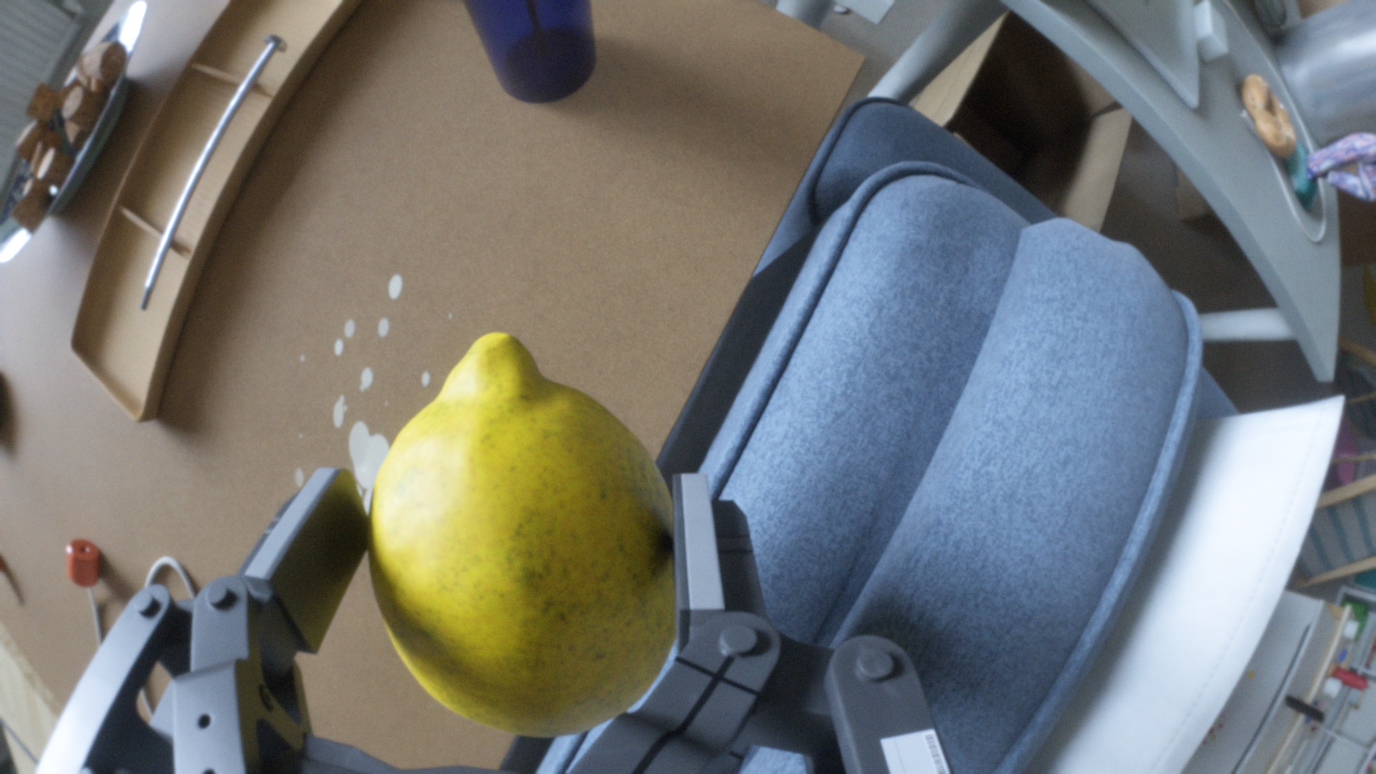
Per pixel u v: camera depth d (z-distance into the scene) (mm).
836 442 193
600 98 236
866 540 198
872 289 195
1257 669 897
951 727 153
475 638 92
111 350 207
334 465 232
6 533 192
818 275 213
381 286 230
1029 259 180
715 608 80
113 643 51
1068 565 152
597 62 235
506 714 99
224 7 189
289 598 80
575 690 101
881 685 66
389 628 101
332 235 226
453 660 94
